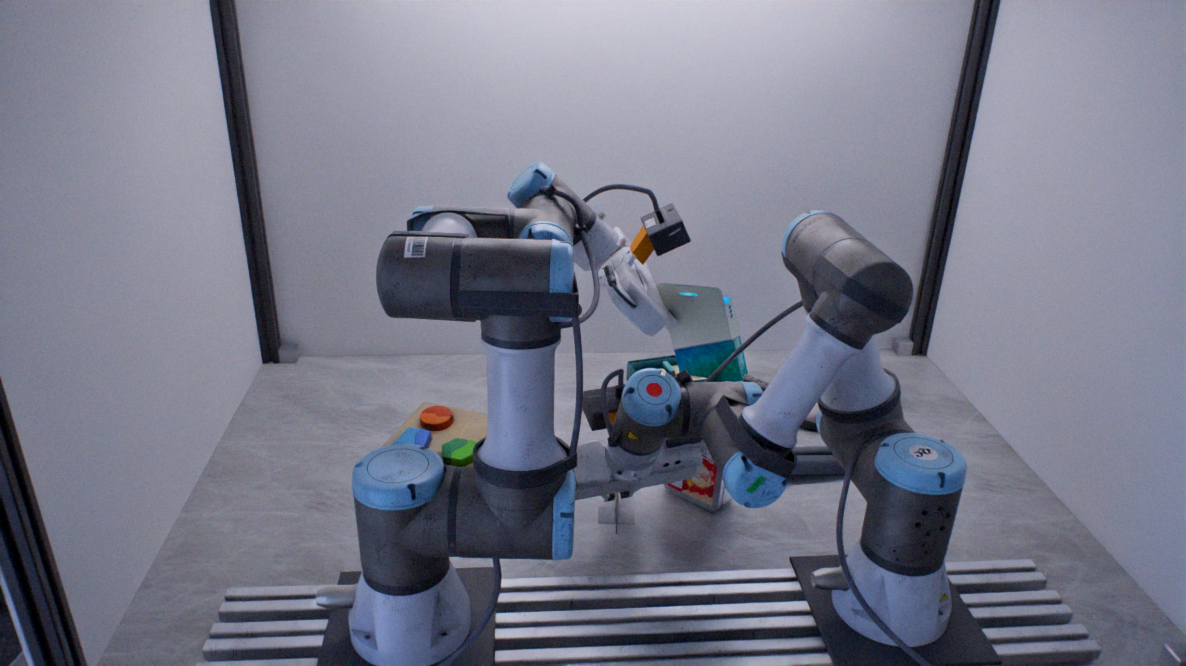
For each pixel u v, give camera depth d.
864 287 0.812
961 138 1.514
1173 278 1.050
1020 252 1.374
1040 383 1.325
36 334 0.836
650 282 1.140
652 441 0.994
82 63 0.929
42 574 0.785
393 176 1.486
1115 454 1.157
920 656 0.907
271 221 1.501
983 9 1.423
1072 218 1.243
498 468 0.833
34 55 0.835
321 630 0.952
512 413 0.820
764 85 1.475
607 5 1.398
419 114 1.446
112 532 0.988
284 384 1.517
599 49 1.427
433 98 1.437
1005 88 1.410
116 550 0.998
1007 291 1.412
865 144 1.535
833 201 1.575
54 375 0.868
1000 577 1.061
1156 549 1.082
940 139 1.543
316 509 1.206
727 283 1.626
